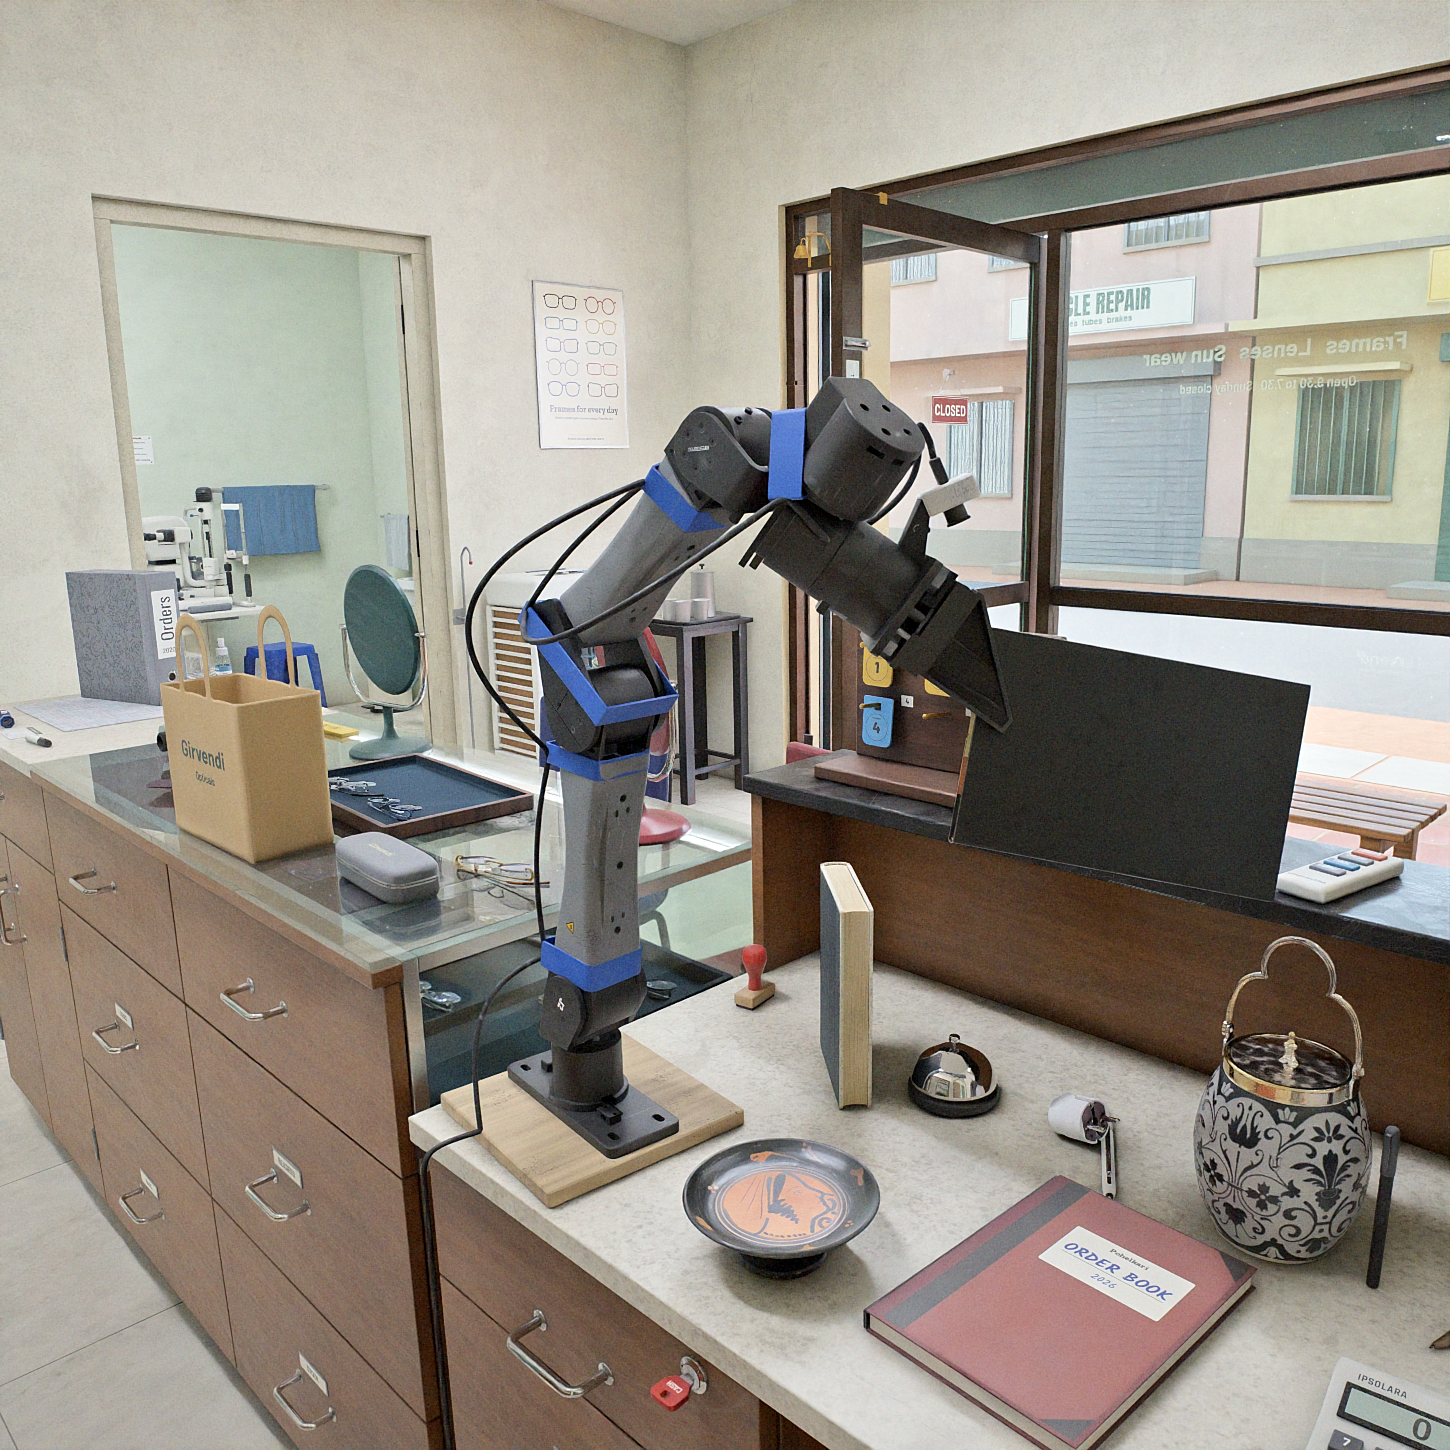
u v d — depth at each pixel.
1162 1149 1.016
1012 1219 0.899
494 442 4.395
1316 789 3.338
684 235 4.891
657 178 4.751
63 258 3.308
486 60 4.145
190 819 1.498
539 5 4.261
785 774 1.352
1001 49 3.776
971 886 1.309
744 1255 0.878
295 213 3.754
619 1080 1.068
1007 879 1.273
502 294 4.329
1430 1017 0.985
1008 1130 1.052
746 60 4.535
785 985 1.362
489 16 4.128
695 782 5.221
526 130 4.300
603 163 4.558
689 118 4.797
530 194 4.351
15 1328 1.882
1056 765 0.798
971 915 1.315
